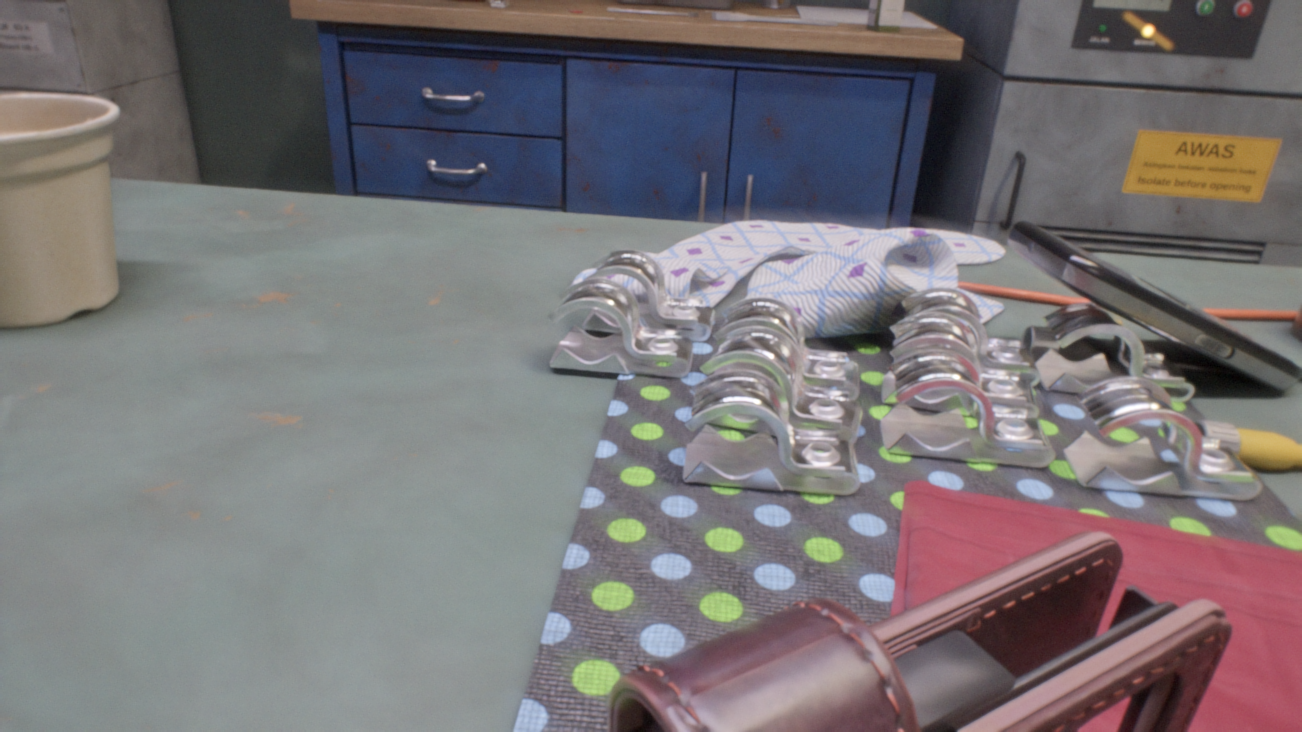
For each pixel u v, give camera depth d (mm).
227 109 2482
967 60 1946
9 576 248
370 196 1962
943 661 112
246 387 350
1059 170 1738
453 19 1738
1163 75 1646
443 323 413
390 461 308
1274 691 223
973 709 108
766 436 315
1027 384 359
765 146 1832
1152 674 120
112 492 285
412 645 232
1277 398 385
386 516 281
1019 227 384
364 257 485
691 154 1853
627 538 272
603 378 372
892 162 1821
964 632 124
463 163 1909
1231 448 325
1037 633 139
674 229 556
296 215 545
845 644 99
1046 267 361
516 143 1879
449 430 329
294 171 2543
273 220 534
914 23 1885
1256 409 375
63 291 388
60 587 245
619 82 1804
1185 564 271
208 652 227
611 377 373
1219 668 229
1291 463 327
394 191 1951
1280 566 272
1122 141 1703
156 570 253
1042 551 136
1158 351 424
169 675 219
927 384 309
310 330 399
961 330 360
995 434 323
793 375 330
